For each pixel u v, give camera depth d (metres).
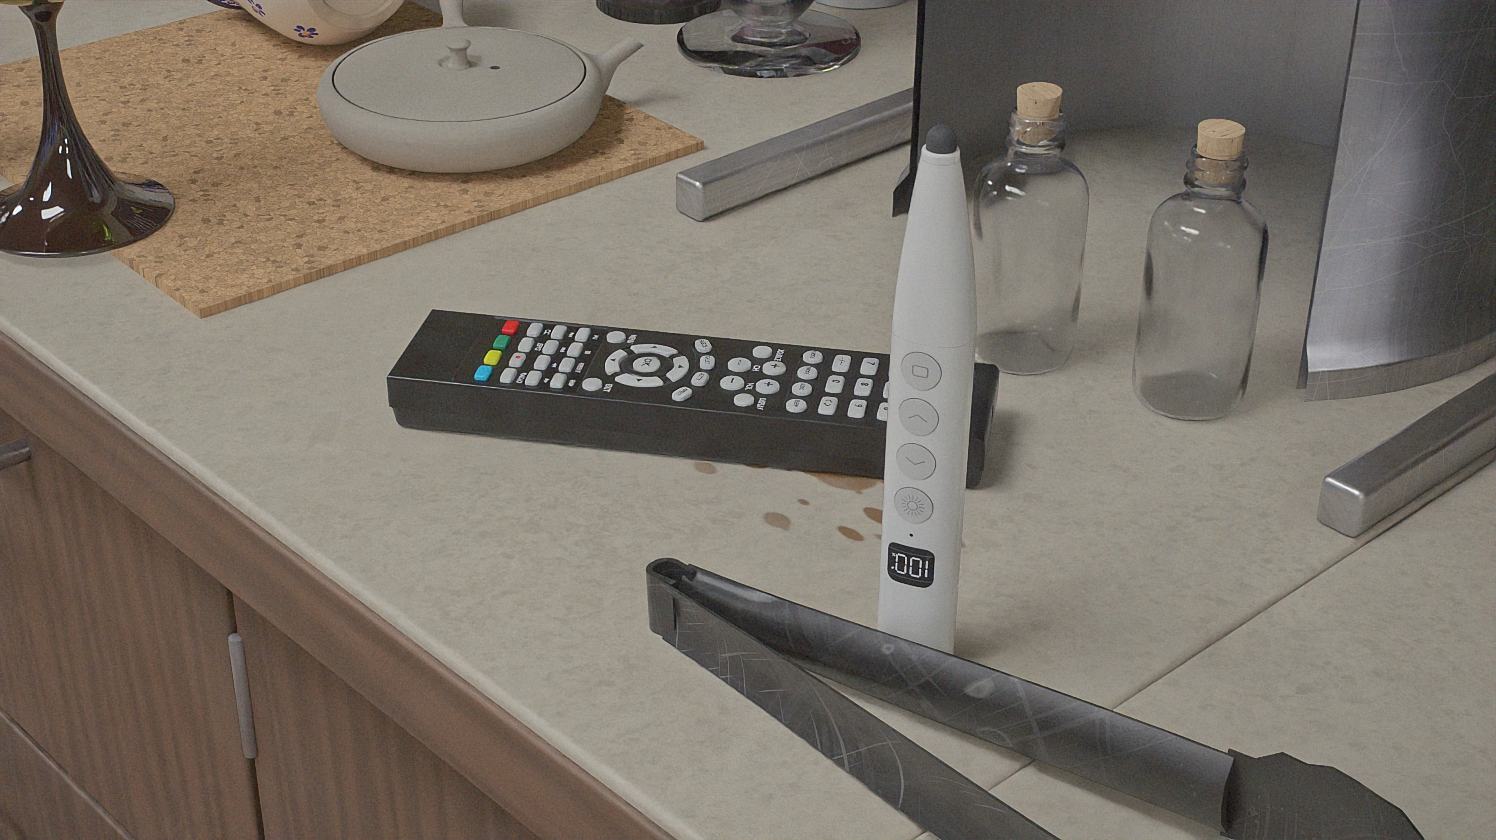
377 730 0.770
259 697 0.837
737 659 0.626
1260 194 0.920
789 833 0.578
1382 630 0.657
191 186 0.907
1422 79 0.724
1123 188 0.924
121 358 0.792
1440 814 0.587
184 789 0.932
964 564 0.685
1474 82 0.733
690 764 0.601
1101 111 0.974
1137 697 0.629
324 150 0.939
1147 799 0.578
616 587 0.673
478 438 0.747
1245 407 0.769
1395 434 0.720
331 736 0.801
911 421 0.595
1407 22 0.711
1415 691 0.632
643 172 0.933
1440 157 0.743
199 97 0.988
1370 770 0.602
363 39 1.050
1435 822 0.584
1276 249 0.876
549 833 0.628
